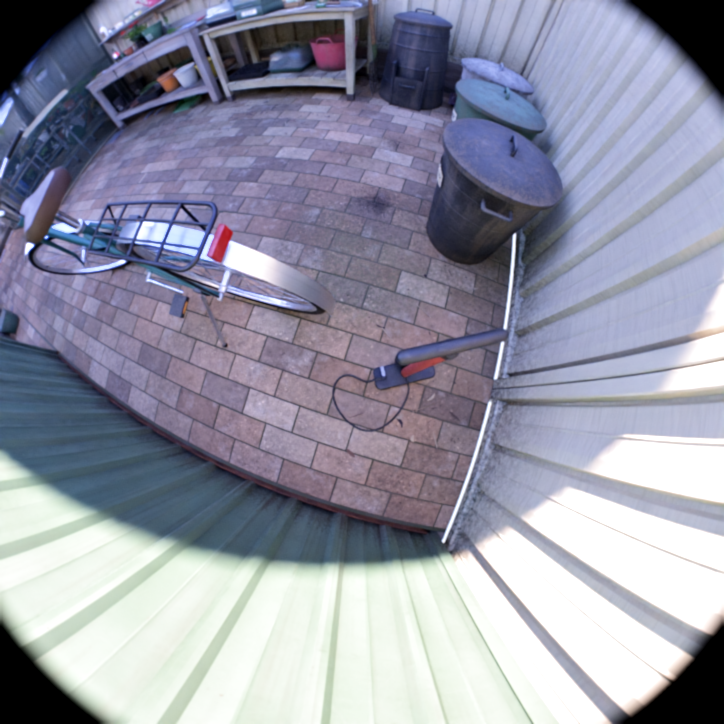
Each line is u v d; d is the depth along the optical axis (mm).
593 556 291
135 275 1099
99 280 1100
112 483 472
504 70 733
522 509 593
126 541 327
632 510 267
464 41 857
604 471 372
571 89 513
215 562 429
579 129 557
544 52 628
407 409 1022
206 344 1048
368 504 960
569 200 702
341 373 1037
